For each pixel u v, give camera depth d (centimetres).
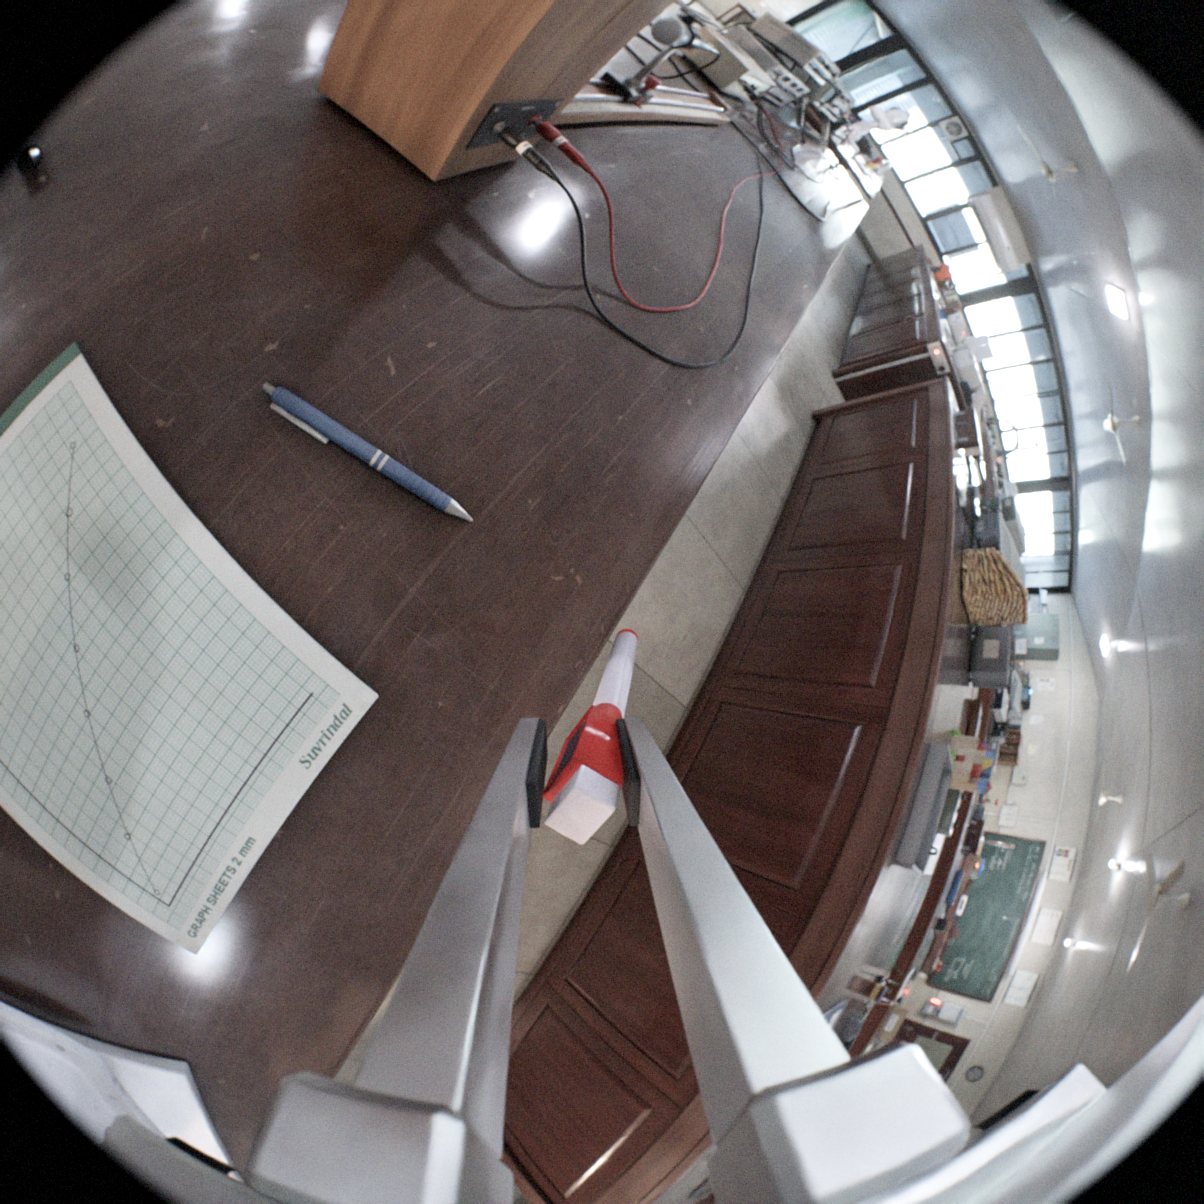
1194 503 145.2
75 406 9.0
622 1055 78.3
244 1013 12.3
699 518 169.6
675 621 160.3
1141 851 182.0
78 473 9.8
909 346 221.4
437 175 19.6
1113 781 339.6
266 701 16.7
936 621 110.0
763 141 59.0
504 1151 59.4
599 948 110.2
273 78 9.3
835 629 137.8
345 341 19.0
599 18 9.4
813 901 85.4
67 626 9.8
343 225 17.4
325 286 17.6
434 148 17.4
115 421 10.8
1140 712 281.5
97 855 9.1
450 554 23.6
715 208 42.0
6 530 6.8
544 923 122.6
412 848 21.3
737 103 55.5
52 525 9.0
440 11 7.2
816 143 95.0
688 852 5.2
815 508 185.4
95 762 10.2
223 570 15.5
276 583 17.6
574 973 107.4
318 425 17.9
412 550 22.2
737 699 147.6
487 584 25.0
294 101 11.6
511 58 10.8
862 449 188.3
